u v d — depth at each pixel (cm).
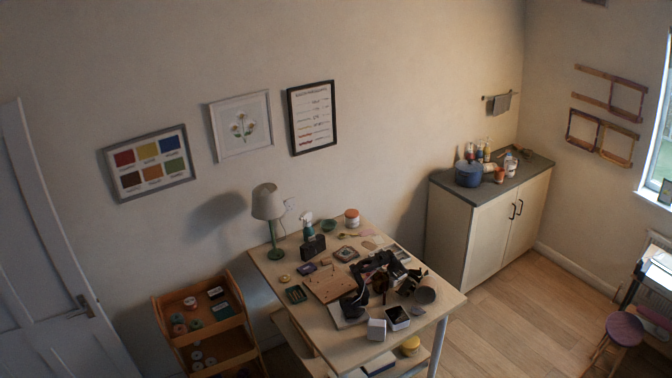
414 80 228.6
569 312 254.2
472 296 284.1
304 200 220.0
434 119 250.4
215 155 181.2
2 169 109.4
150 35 142.3
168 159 167.6
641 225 223.7
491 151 299.9
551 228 303.6
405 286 173.7
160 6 139.3
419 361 201.1
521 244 300.4
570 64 244.2
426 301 170.8
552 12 240.9
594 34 217.5
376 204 251.7
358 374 189.6
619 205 238.6
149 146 160.0
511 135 308.2
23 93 118.2
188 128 168.6
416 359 202.5
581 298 264.3
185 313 186.1
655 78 186.5
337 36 190.5
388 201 256.7
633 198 226.3
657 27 171.9
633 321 179.8
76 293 144.4
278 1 166.7
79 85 132.7
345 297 165.5
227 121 176.6
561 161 278.2
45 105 126.4
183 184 177.5
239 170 191.3
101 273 168.0
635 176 221.1
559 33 242.8
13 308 126.0
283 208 191.1
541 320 252.7
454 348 242.5
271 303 237.1
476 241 254.3
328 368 200.8
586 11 215.8
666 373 179.3
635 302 235.8
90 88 136.1
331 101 202.7
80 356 156.1
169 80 155.1
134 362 177.9
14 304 126.0
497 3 241.6
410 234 283.0
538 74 272.7
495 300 277.4
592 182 256.6
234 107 175.6
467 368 226.4
